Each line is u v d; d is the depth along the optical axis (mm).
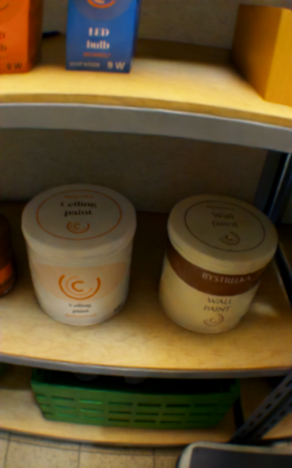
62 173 740
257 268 472
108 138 691
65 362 487
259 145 274
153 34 558
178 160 723
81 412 711
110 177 748
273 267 688
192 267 477
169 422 749
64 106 254
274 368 507
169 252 515
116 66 303
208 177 748
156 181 755
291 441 855
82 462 778
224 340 540
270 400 583
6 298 559
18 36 271
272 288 641
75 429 750
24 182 752
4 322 520
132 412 701
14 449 773
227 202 557
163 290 561
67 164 727
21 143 692
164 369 496
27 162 721
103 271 475
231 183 757
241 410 839
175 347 523
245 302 522
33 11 270
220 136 270
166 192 772
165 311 571
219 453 640
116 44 289
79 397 656
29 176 743
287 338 549
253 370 507
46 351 491
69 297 492
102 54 295
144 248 697
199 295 498
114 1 262
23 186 759
